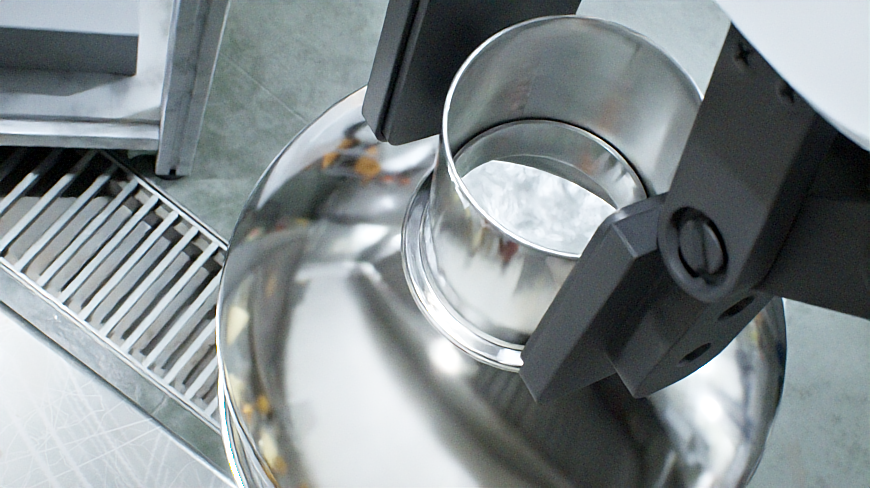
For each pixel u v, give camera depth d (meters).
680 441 0.183
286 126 1.340
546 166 0.272
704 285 0.113
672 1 1.589
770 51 0.085
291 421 0.185
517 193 1.420
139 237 1.340
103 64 1.109
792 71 0.084
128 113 1.128
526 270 0.141
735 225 0.104
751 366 0.194
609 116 0.169
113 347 1.204
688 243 0.112
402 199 0.184
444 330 0.171
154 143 1.152
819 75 0.081
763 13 0.084
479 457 0.174
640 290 0.127
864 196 0.098
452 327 0.172
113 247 1.234
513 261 0.141
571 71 0.162
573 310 0.130
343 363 0.179
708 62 1.580
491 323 0.165
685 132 0.152
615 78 0.160
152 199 1.263
